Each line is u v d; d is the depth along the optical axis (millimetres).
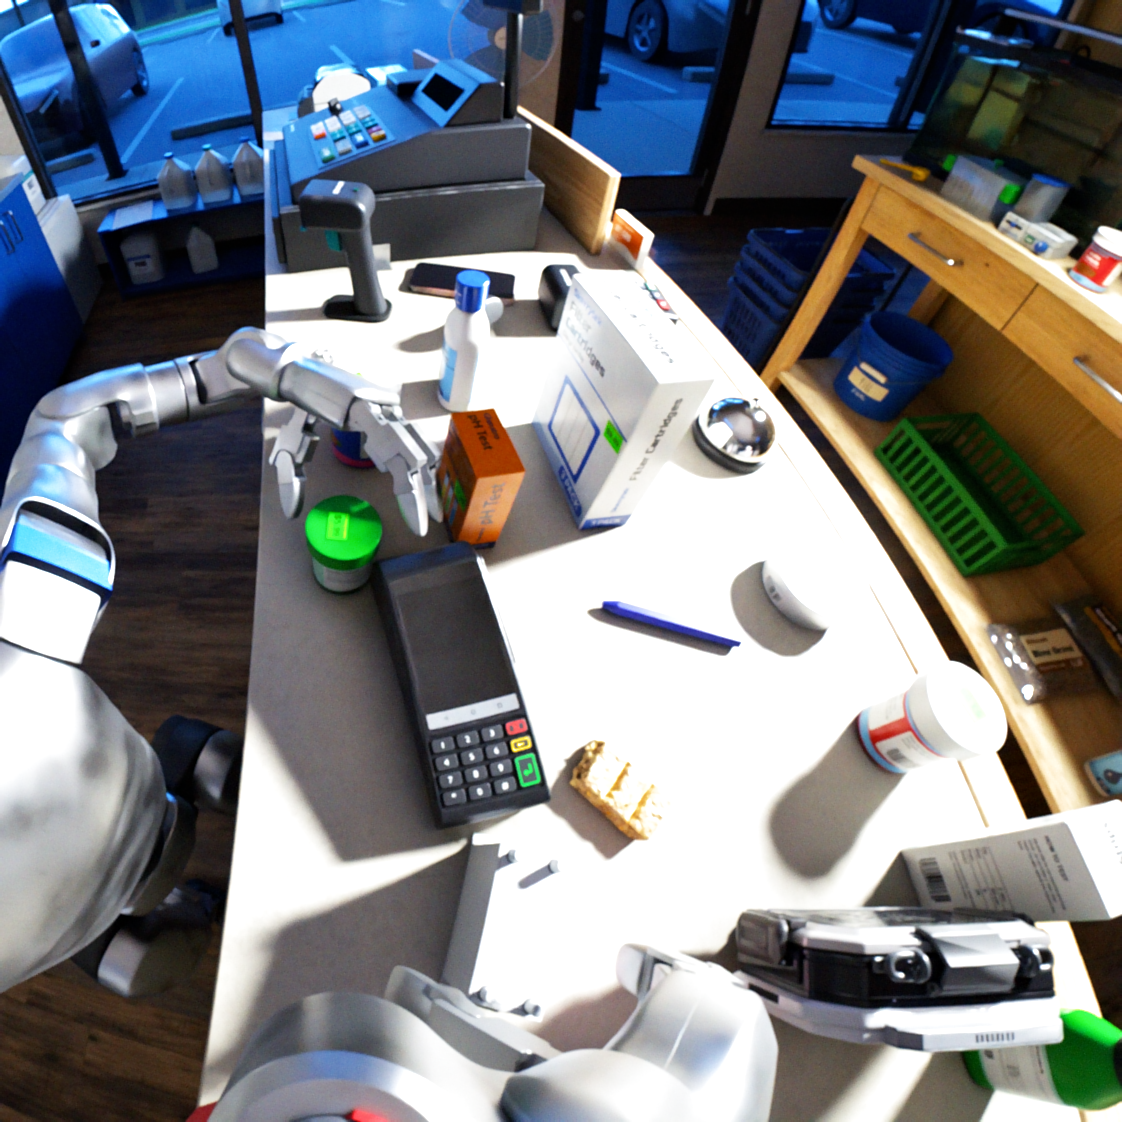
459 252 700
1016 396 513
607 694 293
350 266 629
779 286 1019
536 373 513
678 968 103
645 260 576
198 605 1429
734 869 187
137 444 1955
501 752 268
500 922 191
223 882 931
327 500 409
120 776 264
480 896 216
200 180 2240
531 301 593
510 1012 160
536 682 321
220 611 1396
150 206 2487
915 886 120
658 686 280
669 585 321
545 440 442
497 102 554
